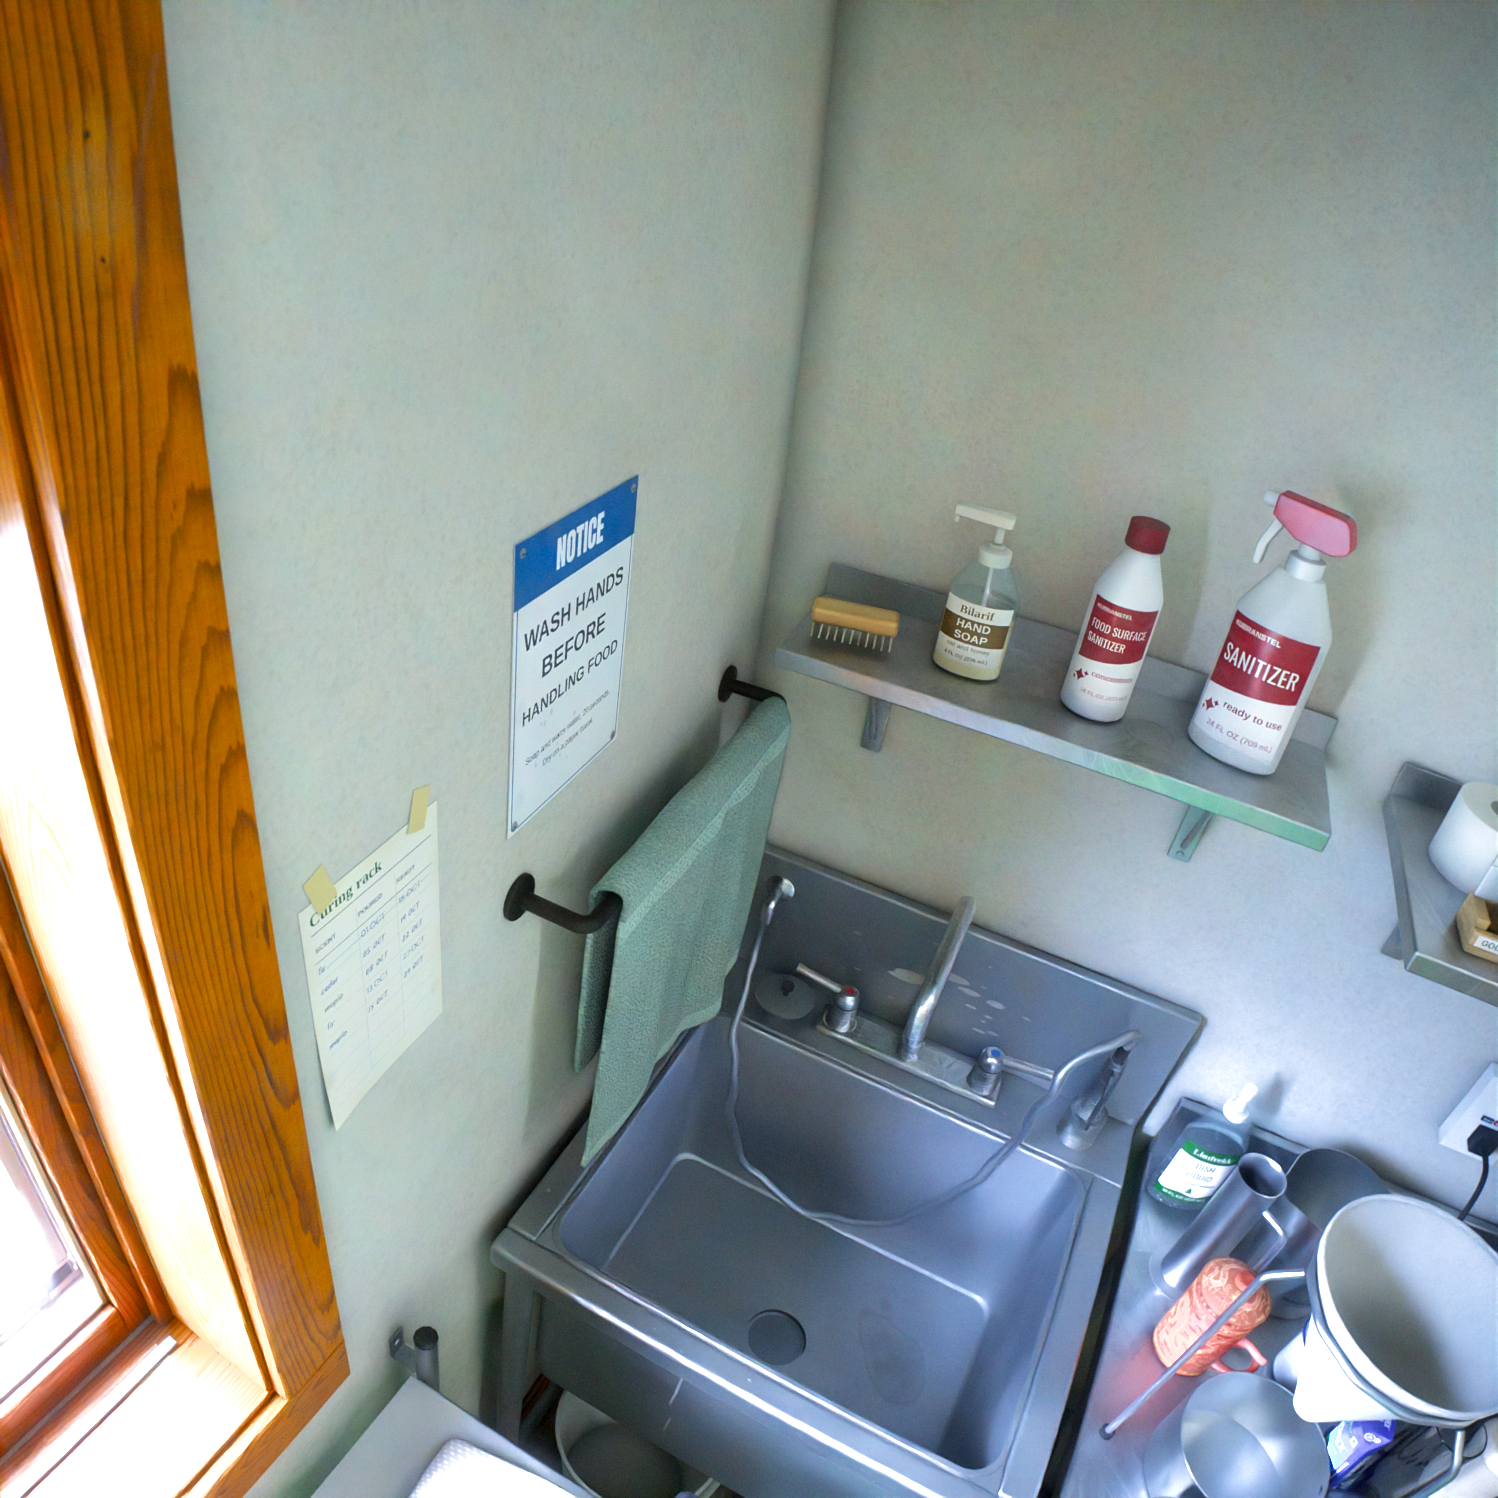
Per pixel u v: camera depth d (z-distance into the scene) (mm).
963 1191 1236
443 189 508
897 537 1067
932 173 869
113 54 319
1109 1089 1105
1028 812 1114
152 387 388
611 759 958
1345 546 714
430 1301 1075
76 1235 772
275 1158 662
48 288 336
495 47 499
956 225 880
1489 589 717
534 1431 1704
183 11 351
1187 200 746
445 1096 907
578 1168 1182
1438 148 598
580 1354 1180
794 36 785
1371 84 608
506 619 712
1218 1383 860
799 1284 1362
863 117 880
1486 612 726
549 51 535
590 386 700
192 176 386
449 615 652
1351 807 878
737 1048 1352
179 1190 664
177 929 509
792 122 836
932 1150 1253
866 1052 1301
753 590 1148
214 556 447
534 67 530
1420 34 565
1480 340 642
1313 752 867
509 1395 1336
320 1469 992
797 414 1071
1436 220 625
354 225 468
